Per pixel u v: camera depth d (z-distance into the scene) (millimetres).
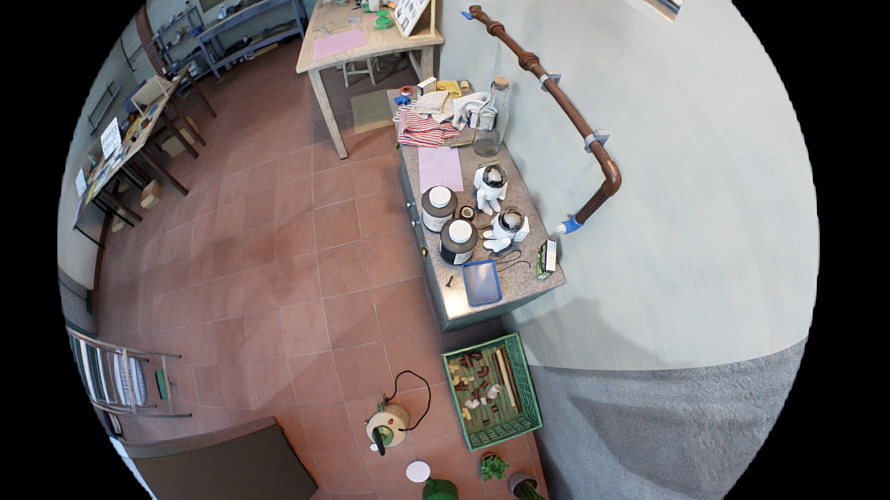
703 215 253
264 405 1191
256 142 1914
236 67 2549
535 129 670
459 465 1130
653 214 360
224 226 1610
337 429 1184
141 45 1123
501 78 610
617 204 449
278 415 1178
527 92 640
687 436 252
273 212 1657
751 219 164
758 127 114
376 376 1315
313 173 1777
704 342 260
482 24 710
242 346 1314
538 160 708
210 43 2208
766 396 91
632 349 455
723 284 225
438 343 1393
